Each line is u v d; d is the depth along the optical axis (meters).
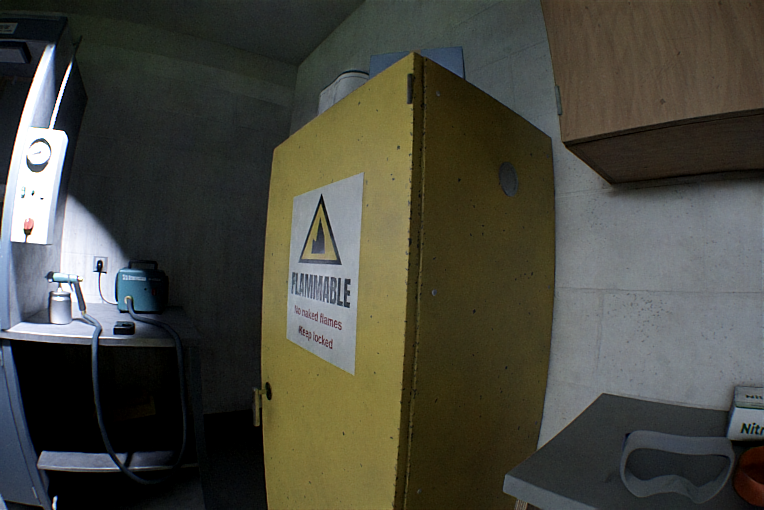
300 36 1.919
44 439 0.871
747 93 0.235
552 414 0.699
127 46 1.544
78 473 1.027
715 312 0.445
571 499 0.284
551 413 0.701
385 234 0.498
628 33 0.365
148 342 1.002
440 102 0.506
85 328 0.954
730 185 0.432
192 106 1.834
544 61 0.784
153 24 1.611
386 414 0.461
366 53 1.522
